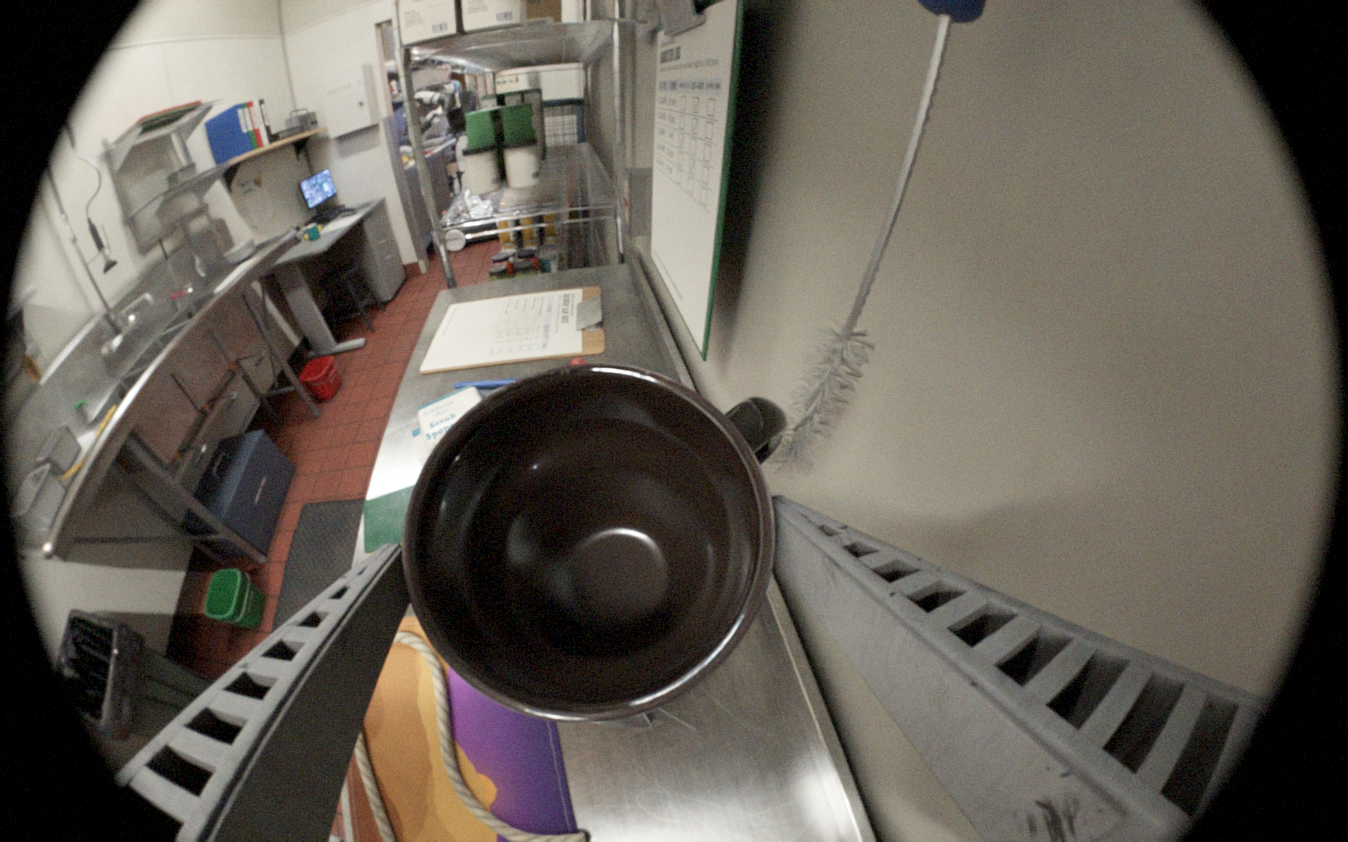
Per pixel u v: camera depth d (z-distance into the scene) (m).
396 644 0.289
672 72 0.283
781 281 0.272
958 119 0.102
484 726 0.251
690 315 0.363
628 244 0.966
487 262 2.932
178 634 0.644
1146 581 0.058
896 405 0.179
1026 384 0.106
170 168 0.672
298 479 1.368
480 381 0.548
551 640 0.094
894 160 0.142
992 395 0.122
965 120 0.099
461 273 2.799
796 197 0.228
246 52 0.856
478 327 0.661
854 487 0.223
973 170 0.105
